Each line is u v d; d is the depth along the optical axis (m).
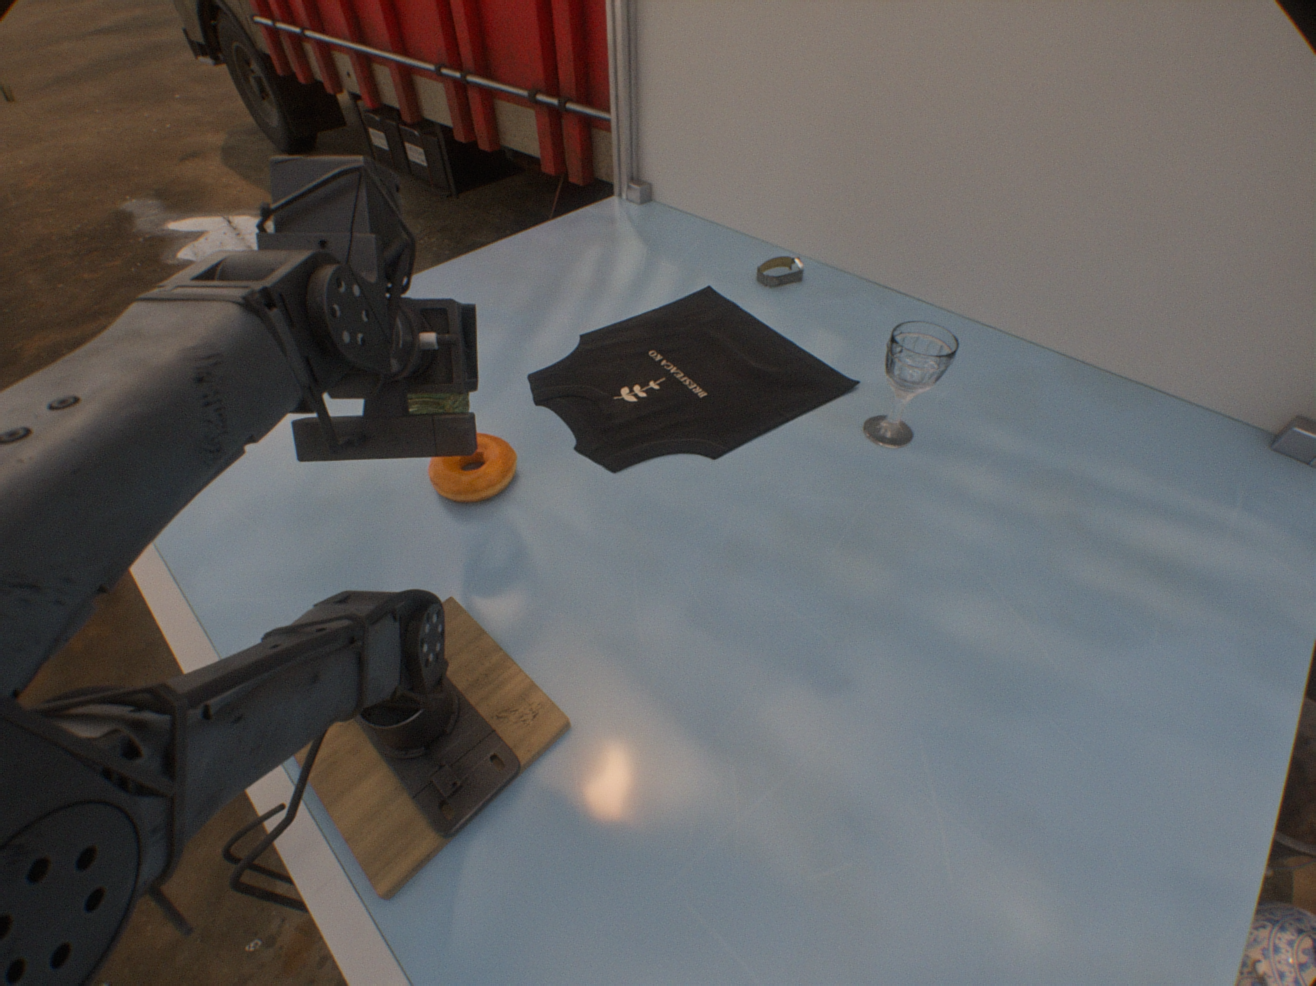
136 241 2.782
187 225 2.901
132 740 0.188
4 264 2.640
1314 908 0.978
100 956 0.161
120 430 0.182
